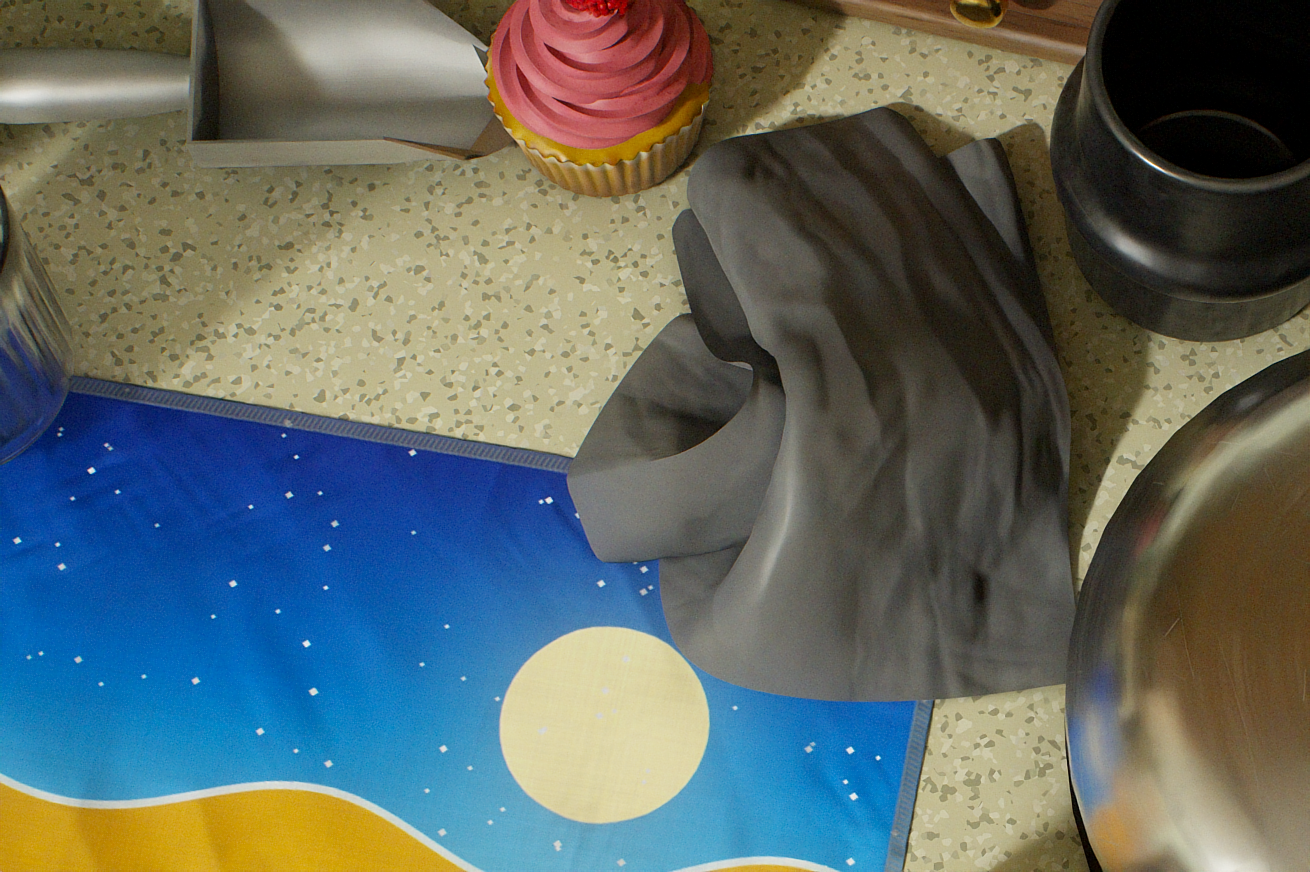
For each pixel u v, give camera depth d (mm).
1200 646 761
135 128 901
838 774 843
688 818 837
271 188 897
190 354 878
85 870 825
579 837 833
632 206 899
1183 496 780
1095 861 789
